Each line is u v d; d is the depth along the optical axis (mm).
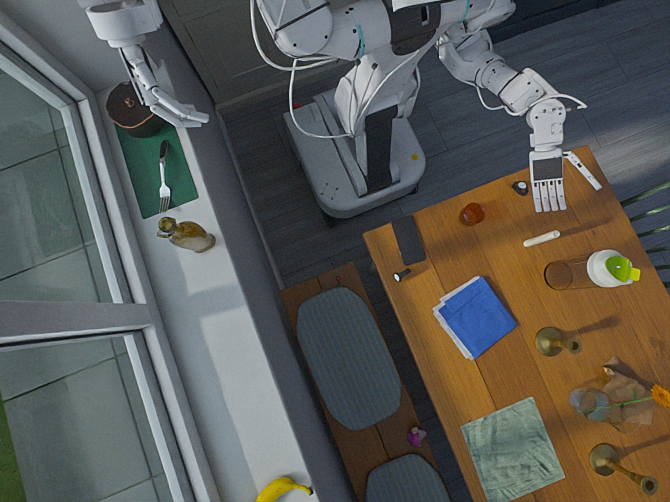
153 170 953
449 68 1121
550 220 1203
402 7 650
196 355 873
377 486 1301
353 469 1342
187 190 944
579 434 1084
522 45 2174
